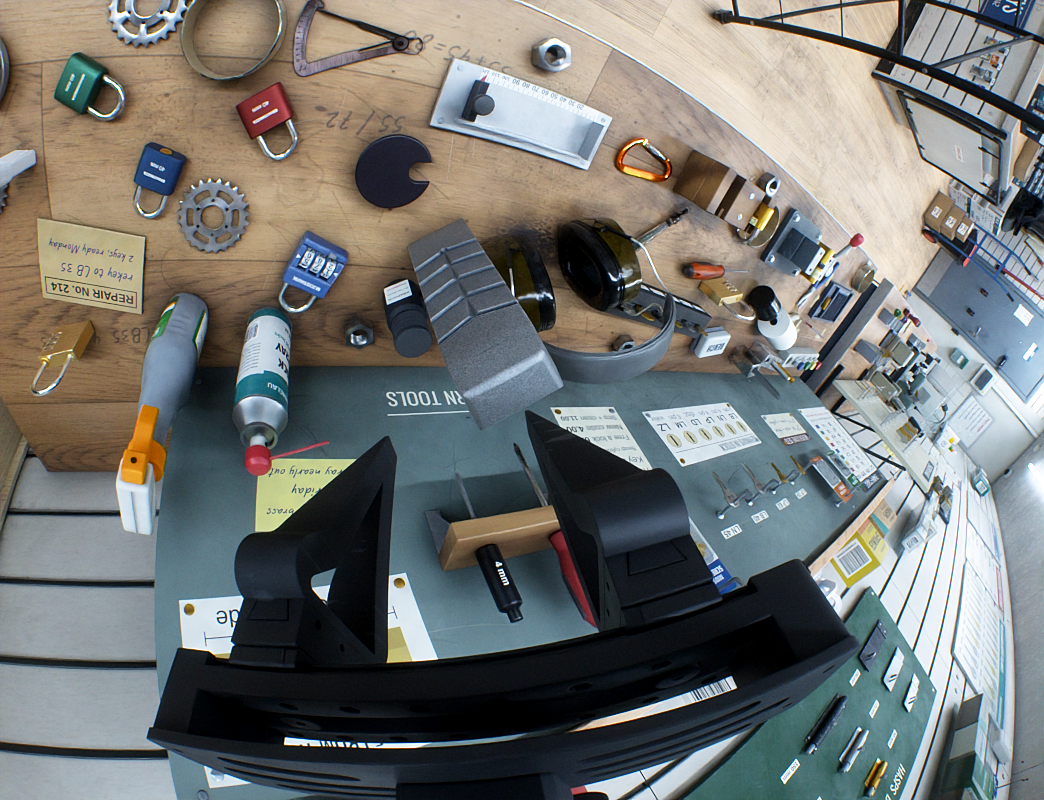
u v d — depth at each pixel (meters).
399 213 0.344
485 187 0.365
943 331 3.518
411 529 0.329
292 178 0.269
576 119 0.340
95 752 0.118
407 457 0.384
